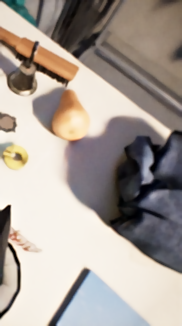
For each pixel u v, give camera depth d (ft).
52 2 4.089
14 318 1.183
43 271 1.283
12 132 1.578
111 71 5.829
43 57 1.719
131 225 1.186
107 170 1.571
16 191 1.430
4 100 1.665
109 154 1.620
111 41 6.090
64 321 1.180
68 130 1.470
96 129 1.683
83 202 1.464
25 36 1.928
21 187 1.444
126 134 1.703
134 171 1.388
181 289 1.350
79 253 1.346
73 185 1.497
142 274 1.351
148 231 1.151
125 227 1.219
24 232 1.346
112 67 5.886
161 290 1.333
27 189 1.444
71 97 1.586
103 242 1.388
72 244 1.359
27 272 1.270
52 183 1.482
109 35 5.738
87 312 1.210
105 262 1.347
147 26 5.369
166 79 5.795
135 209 1.158
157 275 1.361
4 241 0.279
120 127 1.719
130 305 1.281
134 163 1.403
